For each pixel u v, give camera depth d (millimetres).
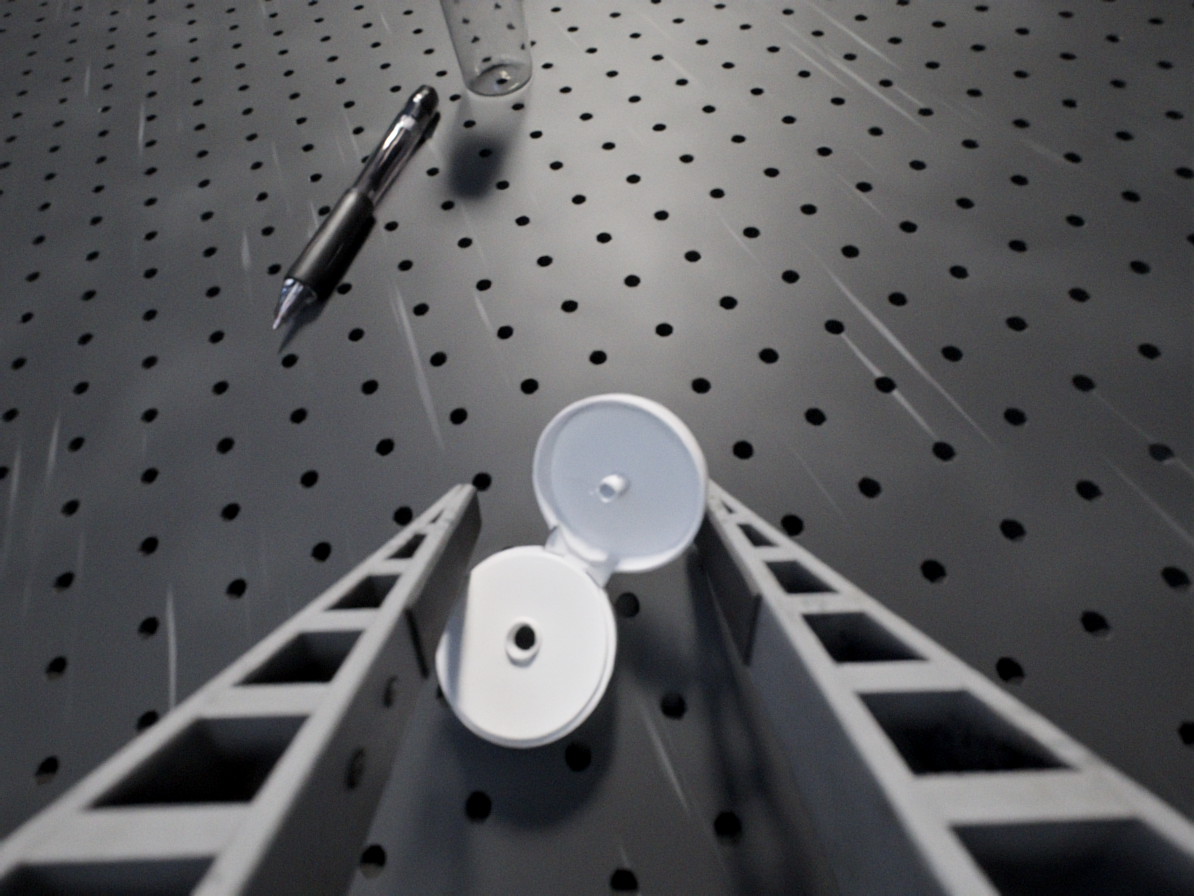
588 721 99
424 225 171
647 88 196
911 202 155
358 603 68
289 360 152
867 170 164
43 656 115
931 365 128
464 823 93
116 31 263
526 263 158
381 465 130
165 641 114
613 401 83
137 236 182
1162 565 102
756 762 93
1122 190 150
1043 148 161
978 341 130
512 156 184
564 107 195
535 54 215
